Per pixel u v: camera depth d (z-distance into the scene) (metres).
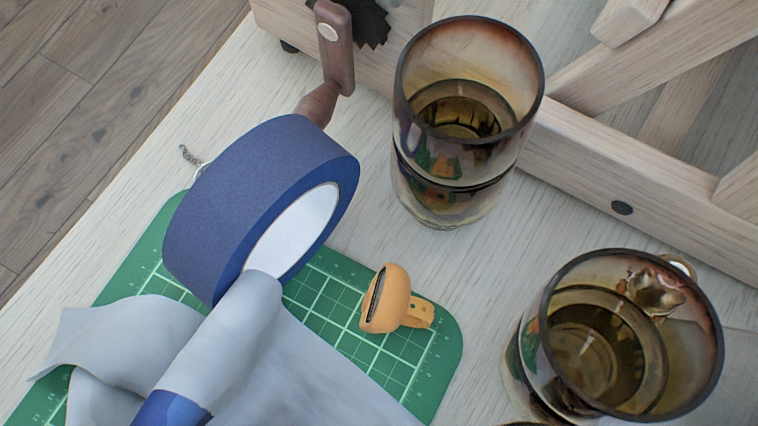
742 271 0.403
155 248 0.438
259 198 0.322
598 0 0.501
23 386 0.414
